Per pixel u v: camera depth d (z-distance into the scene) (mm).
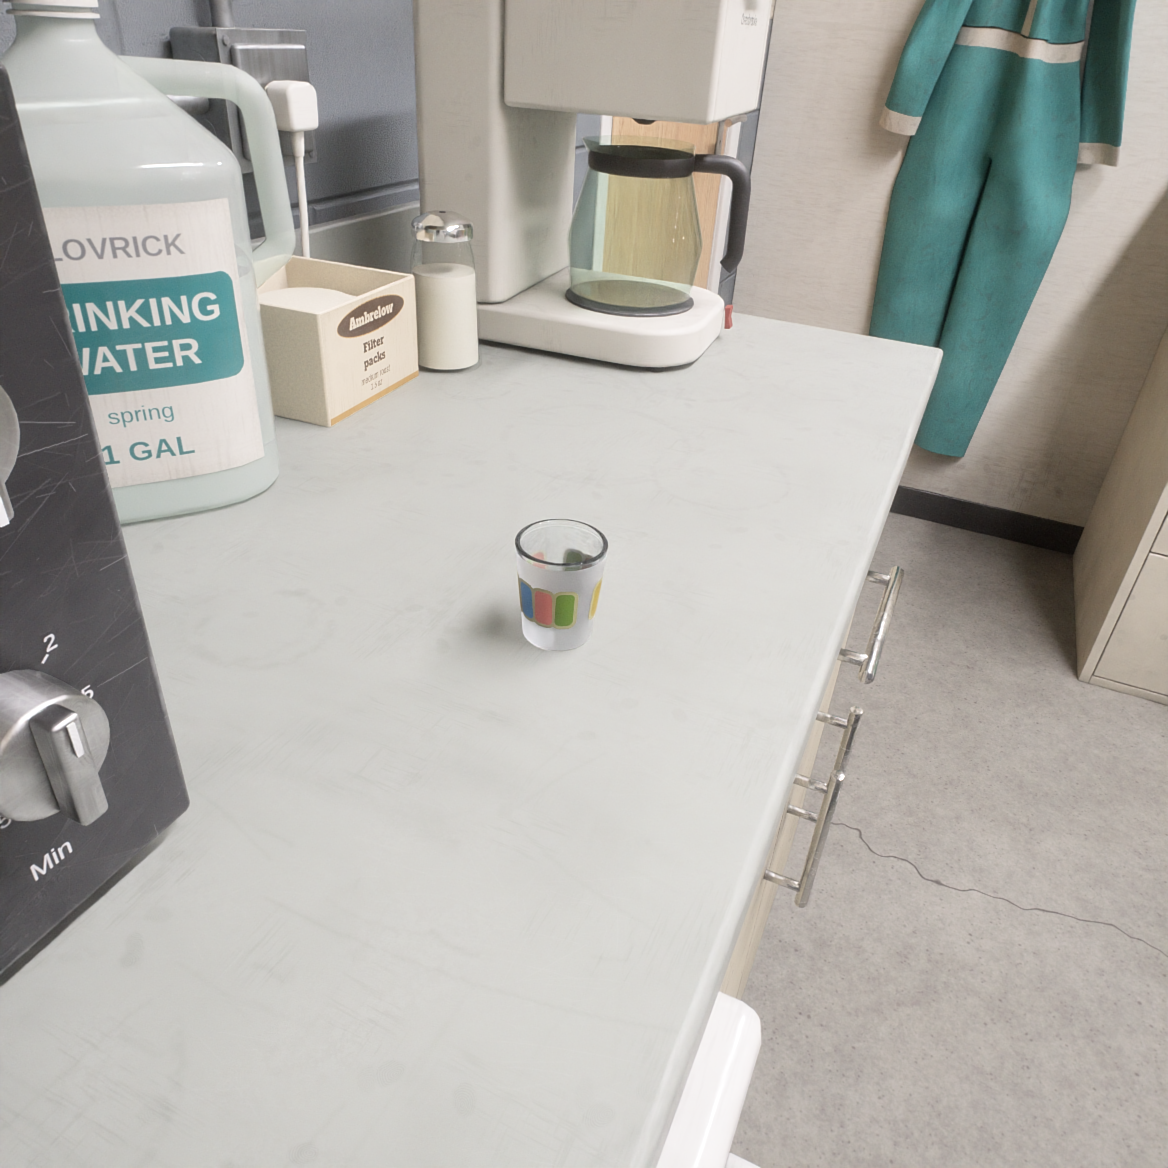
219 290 509
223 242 501
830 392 824
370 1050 282
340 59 885
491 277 844
